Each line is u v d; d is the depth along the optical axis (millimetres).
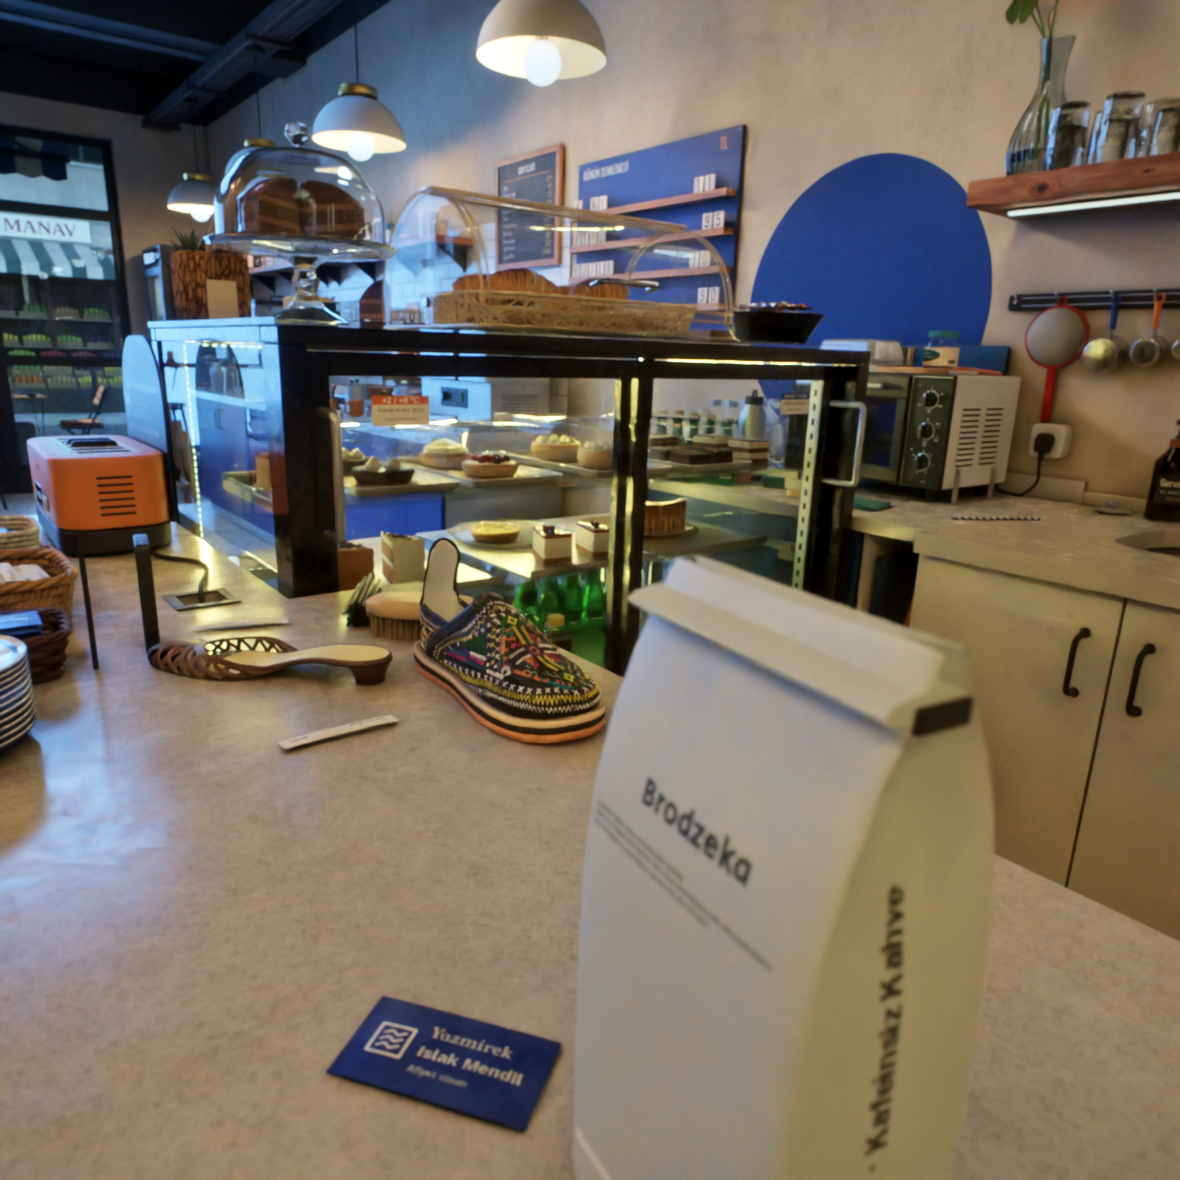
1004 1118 374
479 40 2718
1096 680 1475
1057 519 1877
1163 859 1431
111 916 488
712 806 241
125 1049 397
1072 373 2093
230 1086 379
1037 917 512
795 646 229
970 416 2013
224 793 626
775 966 217
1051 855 1581
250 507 5542
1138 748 1437
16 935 470
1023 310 2163
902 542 1902
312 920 490
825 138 2541
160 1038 404
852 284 2537
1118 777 1469
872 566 1878
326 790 634
